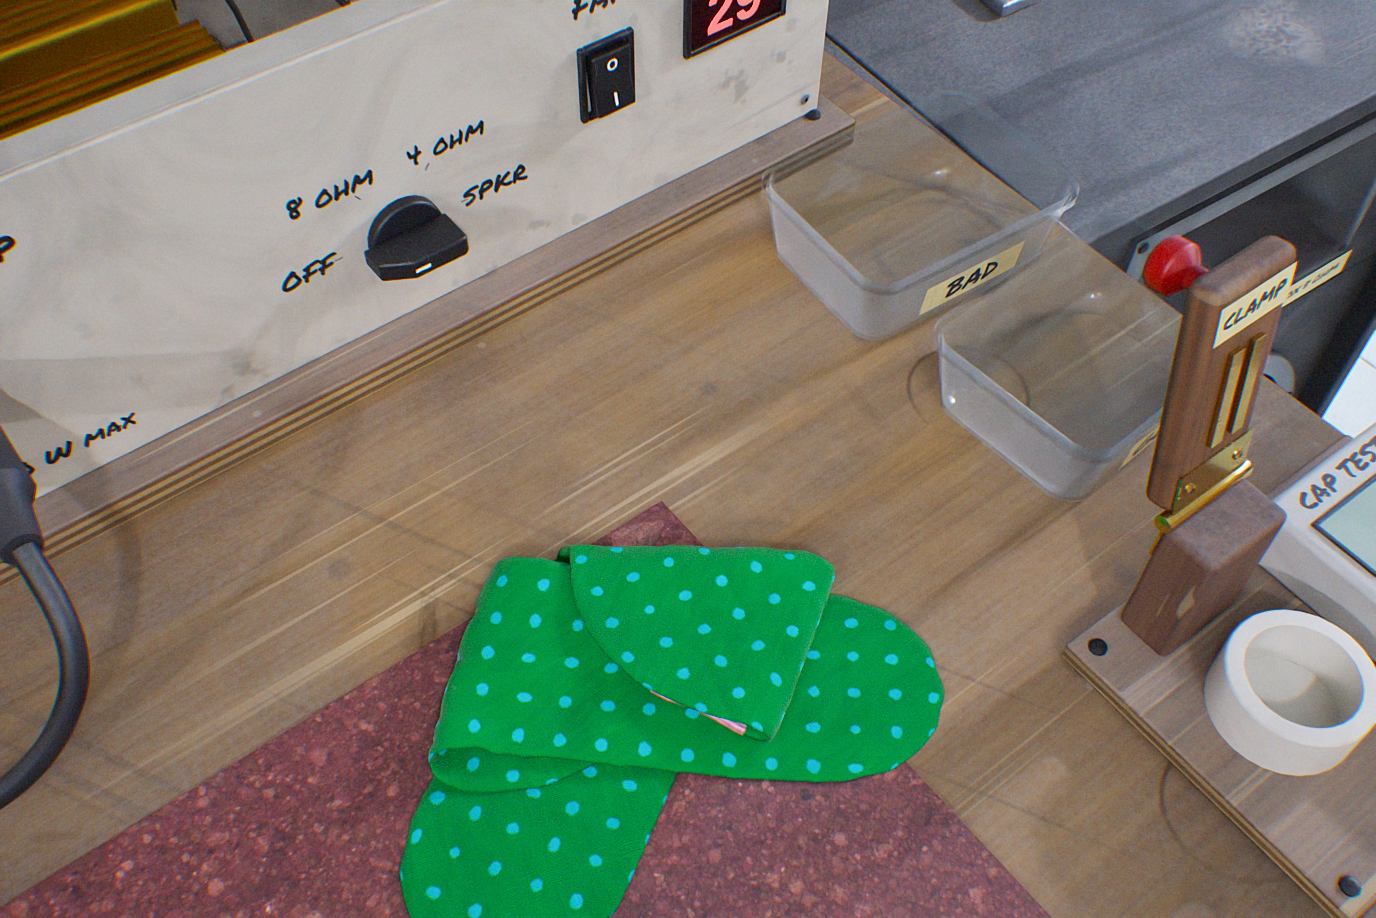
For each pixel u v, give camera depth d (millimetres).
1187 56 858
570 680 493
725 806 475
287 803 472
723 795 478
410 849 461
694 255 646
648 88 601
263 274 530
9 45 516
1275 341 1123
